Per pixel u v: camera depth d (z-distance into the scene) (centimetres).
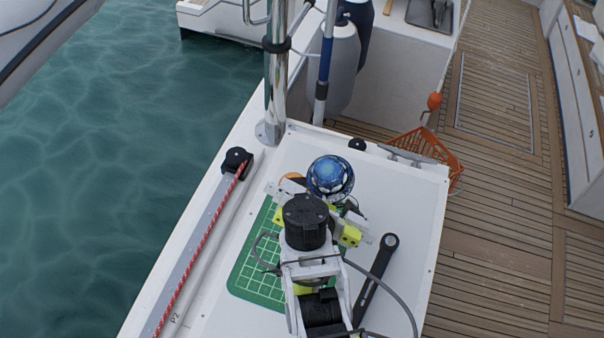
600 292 178.3
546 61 289.6
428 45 185.8
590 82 209.1
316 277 54.0
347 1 156.5
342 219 71.2
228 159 104.9
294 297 54.3
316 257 54.4
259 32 377.3
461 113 246.4
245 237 97.0
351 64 149.4
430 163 113.3
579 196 198.9
